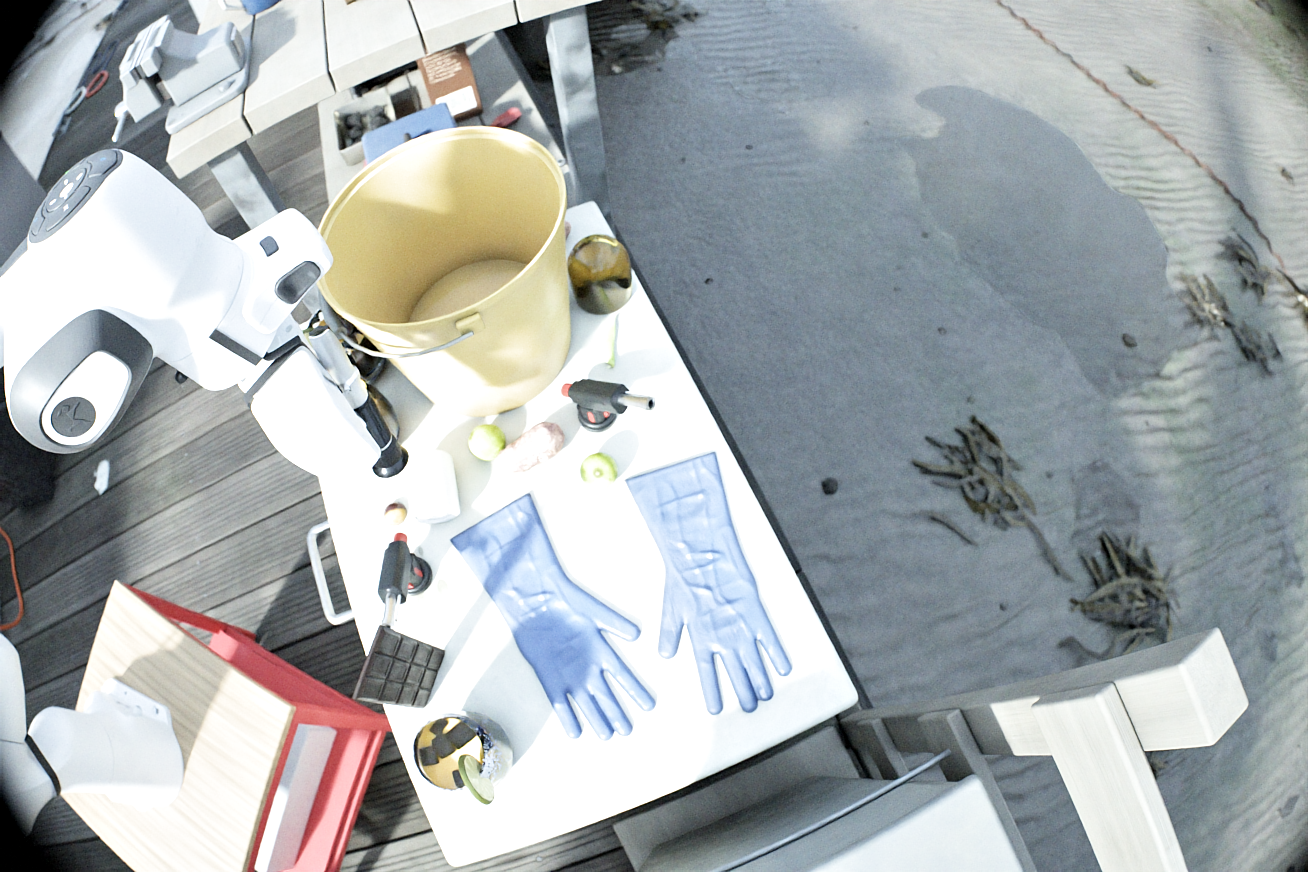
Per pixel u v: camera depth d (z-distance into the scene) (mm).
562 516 765
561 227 627
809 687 684
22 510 1321
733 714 674
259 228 381
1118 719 336
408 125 1226
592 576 737
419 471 727
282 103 657
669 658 697
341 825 949
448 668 695
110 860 947
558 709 671
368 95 1426
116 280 260
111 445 1402
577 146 990
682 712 676
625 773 650
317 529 769
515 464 761
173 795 666
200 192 1779
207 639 1204
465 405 777
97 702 643
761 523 758
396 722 668
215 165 692
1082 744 371
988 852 438
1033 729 470
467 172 737
